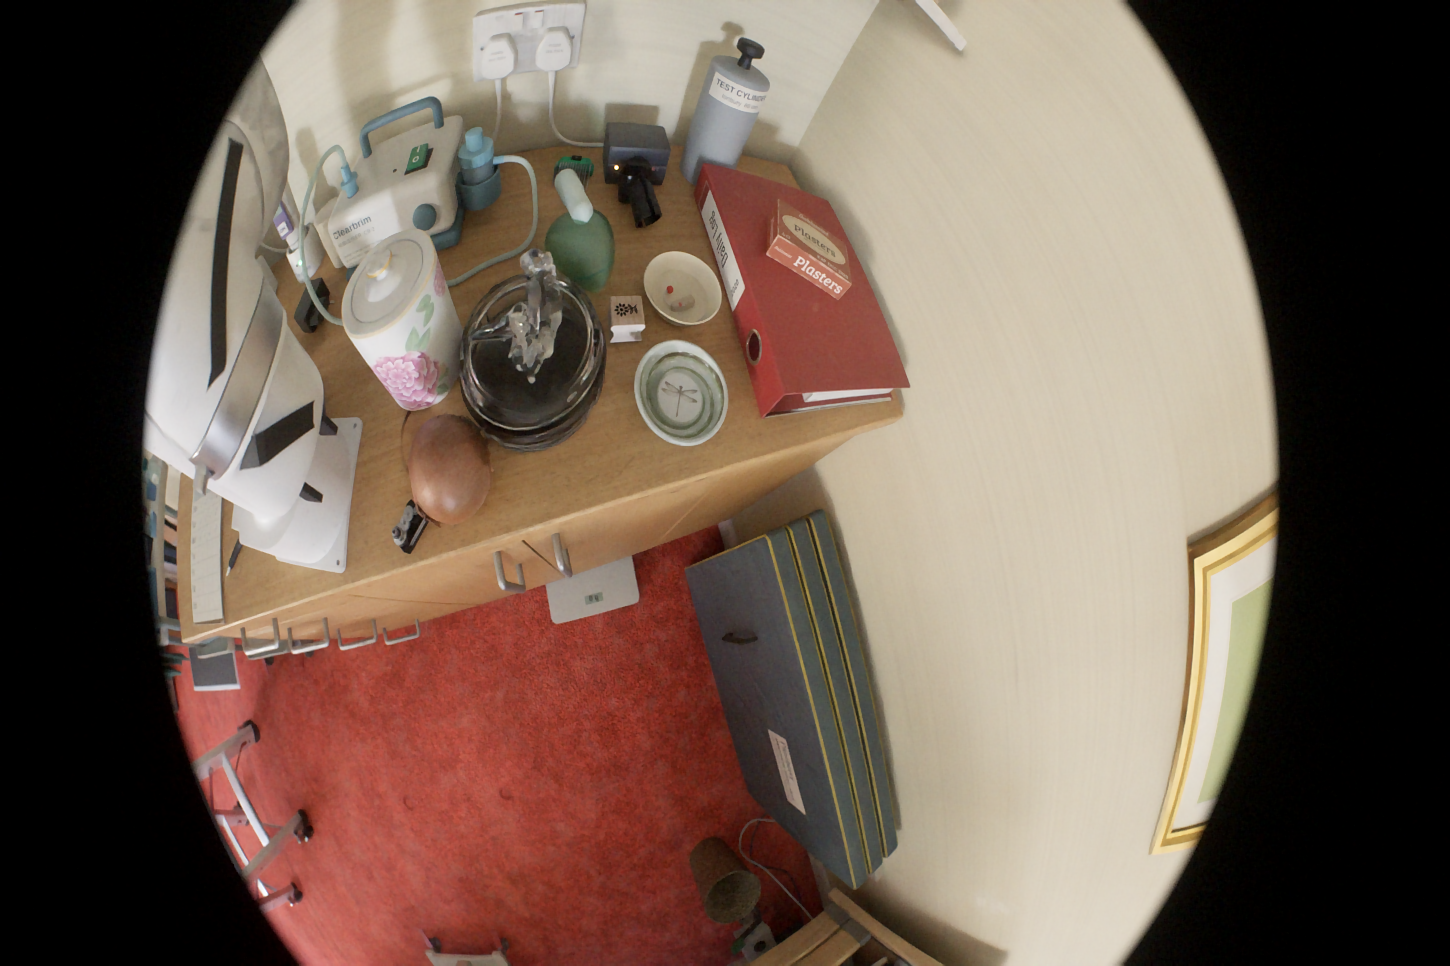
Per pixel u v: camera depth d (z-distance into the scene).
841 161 0.468
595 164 0.399
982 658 0.404
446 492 0.198
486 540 0.257
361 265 0.158
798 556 0.633
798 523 0.649
